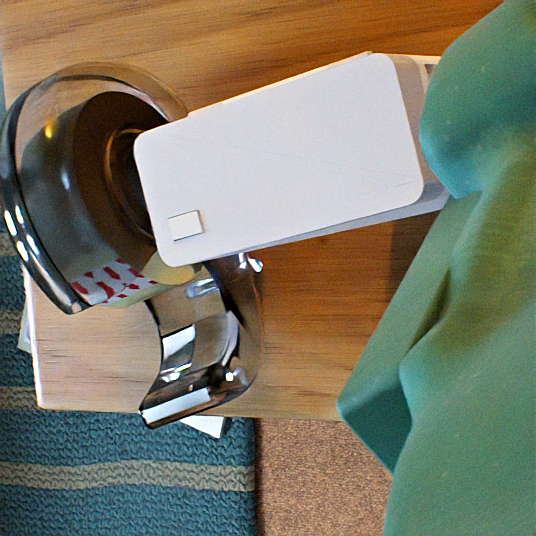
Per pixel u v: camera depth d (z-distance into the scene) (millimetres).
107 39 388
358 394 69
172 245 239
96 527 1405
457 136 86
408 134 212
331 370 363
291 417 373
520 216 76
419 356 65
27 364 1426
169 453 1338
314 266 362
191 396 332
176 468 1335
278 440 1279
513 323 63
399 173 214
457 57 89
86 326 406
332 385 364
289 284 366
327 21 350
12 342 1433
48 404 419
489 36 87
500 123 84
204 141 232
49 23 398
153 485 1356
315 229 223
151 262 331
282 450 1278
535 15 84
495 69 84
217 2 366
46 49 400
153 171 239
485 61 85
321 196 222
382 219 280
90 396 409
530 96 83
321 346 364
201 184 234
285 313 368
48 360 416
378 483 1228
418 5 336
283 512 1287
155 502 1357
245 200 230
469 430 56
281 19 357
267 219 228
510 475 51
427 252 82
